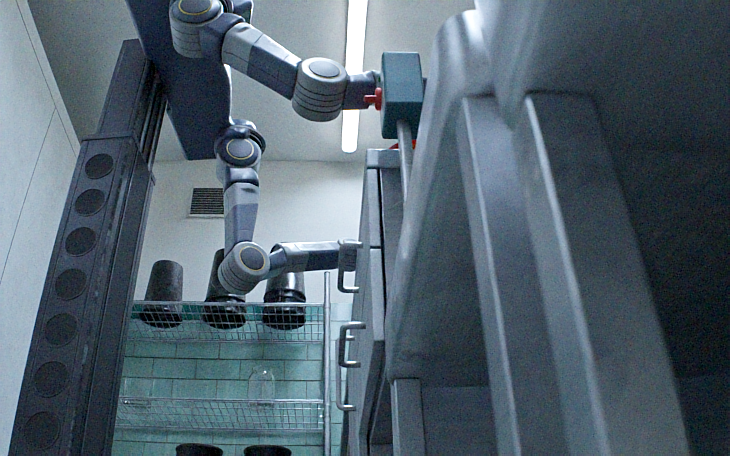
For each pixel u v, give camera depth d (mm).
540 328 345
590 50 282
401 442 786
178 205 3494
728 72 292
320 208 3541
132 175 1290
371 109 3406
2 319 2272
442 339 746
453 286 649
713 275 655
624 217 263
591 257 250
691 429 889
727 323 754
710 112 314
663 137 330
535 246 286
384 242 1040
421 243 587
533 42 279
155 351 3012
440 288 651
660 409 216
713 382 932
